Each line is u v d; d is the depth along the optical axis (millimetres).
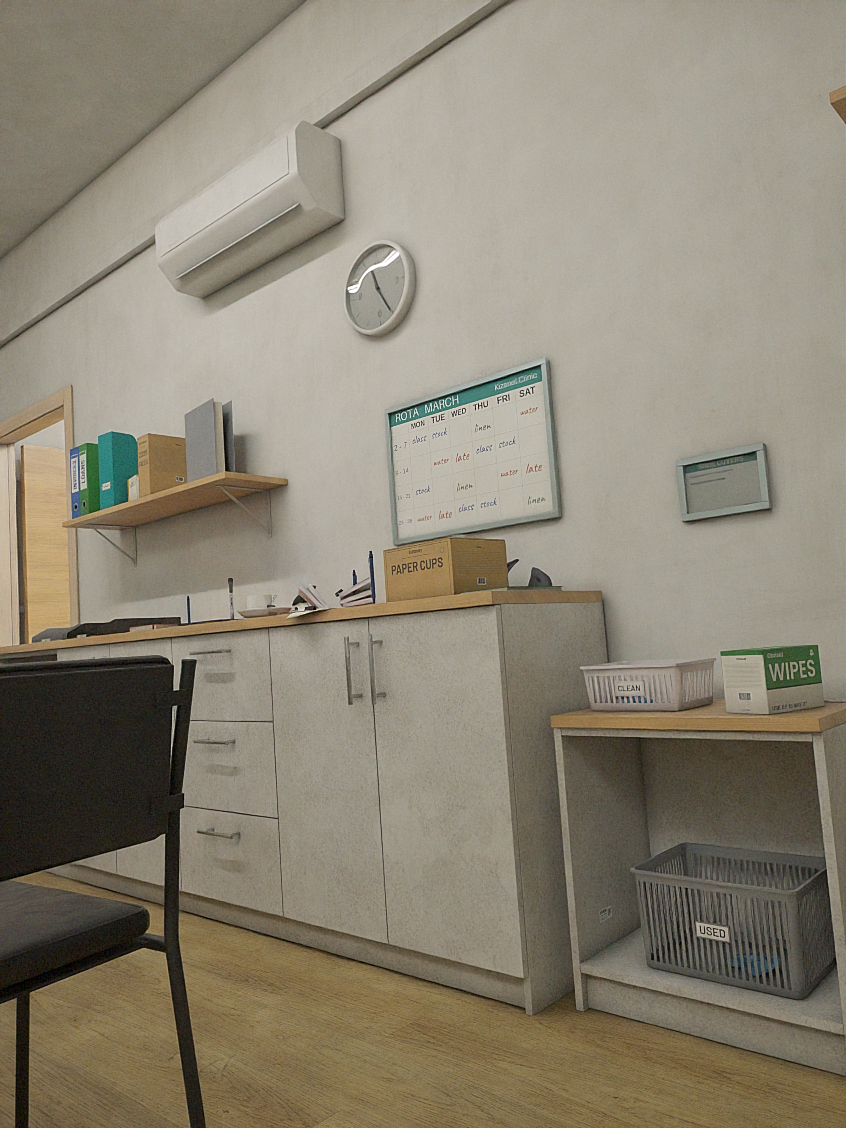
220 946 2359
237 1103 1526
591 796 1913
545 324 2351
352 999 1943
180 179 3606
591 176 2263
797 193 1906
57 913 1201
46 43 3194
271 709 2370
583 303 2271
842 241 1841
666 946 1731
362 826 2119
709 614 2021
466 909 1894
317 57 3025
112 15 3078
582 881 1849
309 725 2261
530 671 1926
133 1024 1889
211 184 3128
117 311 3940
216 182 3086
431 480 2609
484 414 2477
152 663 1211
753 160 1974
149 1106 1536
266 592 3153
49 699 1064
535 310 2374
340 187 2906
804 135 1899
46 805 1062
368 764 2110
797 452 1894
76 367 4199
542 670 1962
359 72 2818
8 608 4832
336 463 2911
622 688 1838
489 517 2456
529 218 2395
